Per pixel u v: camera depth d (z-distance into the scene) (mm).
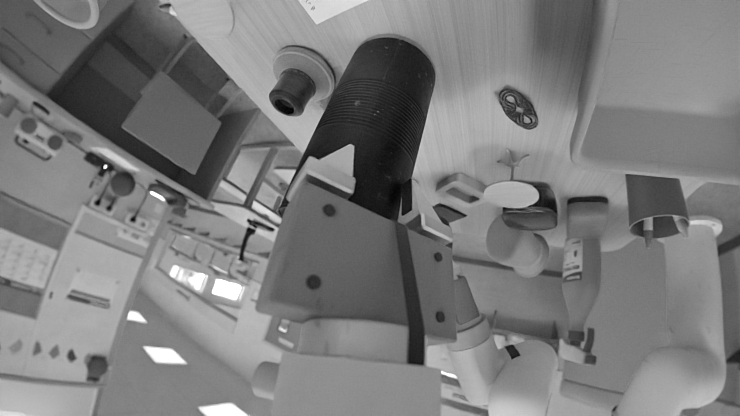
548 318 2768
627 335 1217
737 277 1027
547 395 254
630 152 196
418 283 139
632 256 1368
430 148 398
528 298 2962
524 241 457
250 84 366
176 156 900
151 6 954
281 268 101
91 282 1228
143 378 2471
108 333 1311
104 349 1273
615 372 1187
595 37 120
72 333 1095
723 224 1066
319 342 99
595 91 144
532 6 169
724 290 1134
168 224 6808
